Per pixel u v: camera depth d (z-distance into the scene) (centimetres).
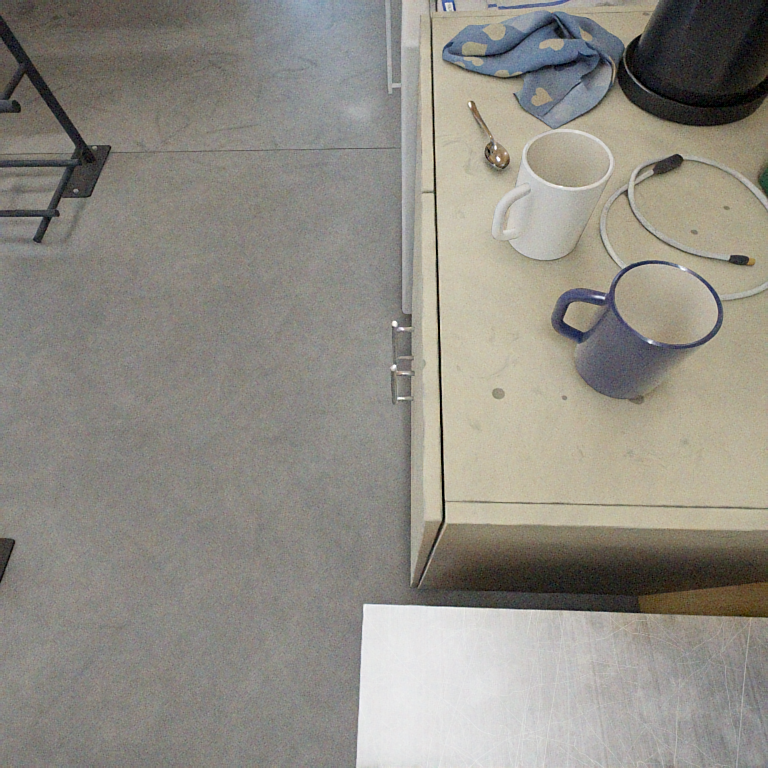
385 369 147.5
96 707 111.0
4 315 163.1
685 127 58.6
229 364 150.7
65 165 181.0
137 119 207.7
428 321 47.8
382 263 166.3
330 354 150.8
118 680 113.3
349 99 207.7
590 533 40.8
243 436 139.6
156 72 222.7
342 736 106.6
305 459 135.7
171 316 160.0
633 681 37.6
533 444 41.4
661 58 56.4
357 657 113.3
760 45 51.7
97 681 113.4
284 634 116.1
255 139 198.5
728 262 49.2
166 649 115.8
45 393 148.9
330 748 105.7
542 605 116.6
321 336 153.9
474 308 48.0
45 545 128.1
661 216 52.4
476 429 42.3
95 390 148.6
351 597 119.2
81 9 250.8
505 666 38.5
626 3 81.9
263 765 104.9
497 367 44.9
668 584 82.6
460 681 38.1
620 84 62.2
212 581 122.2
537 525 38.5
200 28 237.9
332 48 225.3
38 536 129.2
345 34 230.1
